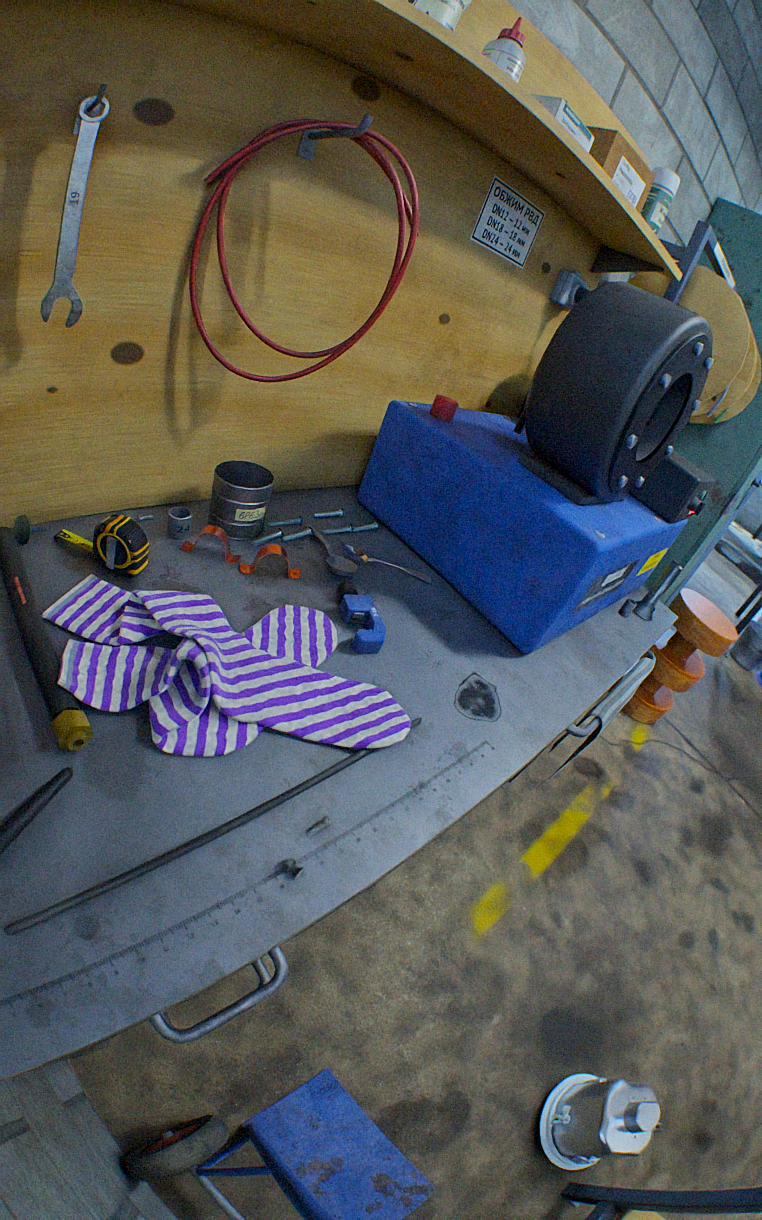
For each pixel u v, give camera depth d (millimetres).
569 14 343
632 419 494
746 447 1119
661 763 1681
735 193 918
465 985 910
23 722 357
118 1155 428
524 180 584
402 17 209
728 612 3289
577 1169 554
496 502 623
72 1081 508
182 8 204
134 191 349
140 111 284
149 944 271
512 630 653
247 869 337
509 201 605
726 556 4705
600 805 1435
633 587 907
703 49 430
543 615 609
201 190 388
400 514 766
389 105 402
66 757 351
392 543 773
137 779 361
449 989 895
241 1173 384
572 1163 561
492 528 639
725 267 814
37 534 533
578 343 499
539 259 736
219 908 308
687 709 2030
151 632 465
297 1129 595
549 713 580
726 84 536
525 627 635
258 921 309
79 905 272
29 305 370
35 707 372
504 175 561
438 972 922
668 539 828
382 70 334
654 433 635
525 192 604
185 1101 585
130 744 382
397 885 1067
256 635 518
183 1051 660
